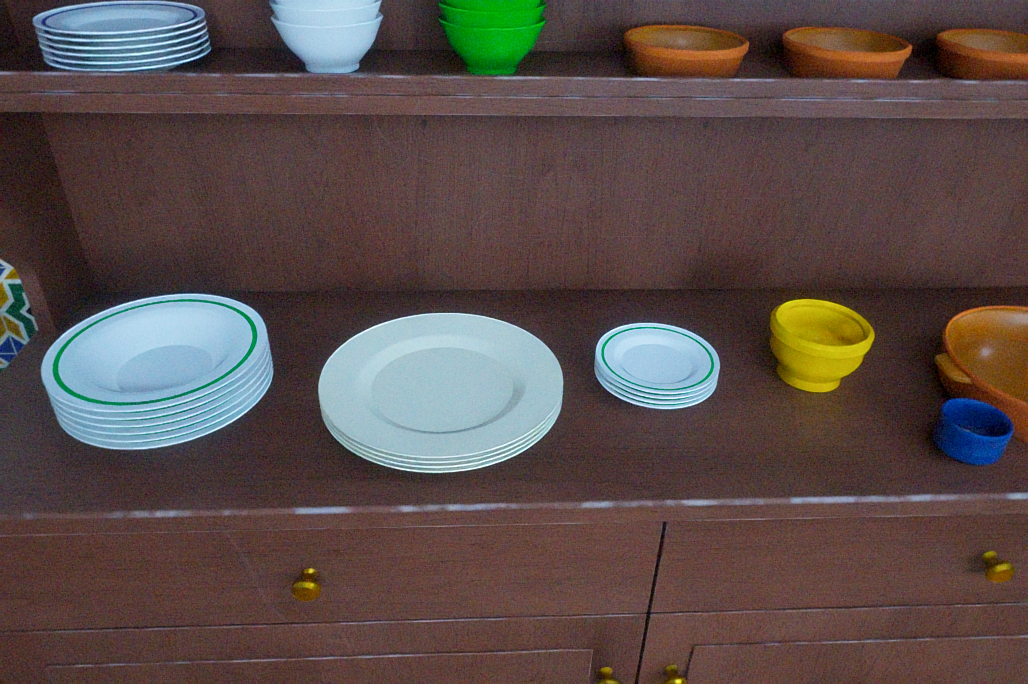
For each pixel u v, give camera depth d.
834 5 0.964
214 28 0.942
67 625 0.876
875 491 0.812
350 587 0.866
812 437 0.884
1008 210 1.130
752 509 0.803
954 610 0.944
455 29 0.825
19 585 0.837
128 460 0.827
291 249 1.106
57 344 0.857
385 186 1.062
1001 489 0.819
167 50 0.808
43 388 0.928
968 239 1.153
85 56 0.811
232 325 0.903
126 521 0.767
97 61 0.801
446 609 0.895
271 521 0.777
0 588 0.838
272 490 0.794
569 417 0.904
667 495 0.801
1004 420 0.844
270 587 0.859
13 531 0.767
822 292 1.169
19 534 0.769
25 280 0.975
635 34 0.918
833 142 1.060
